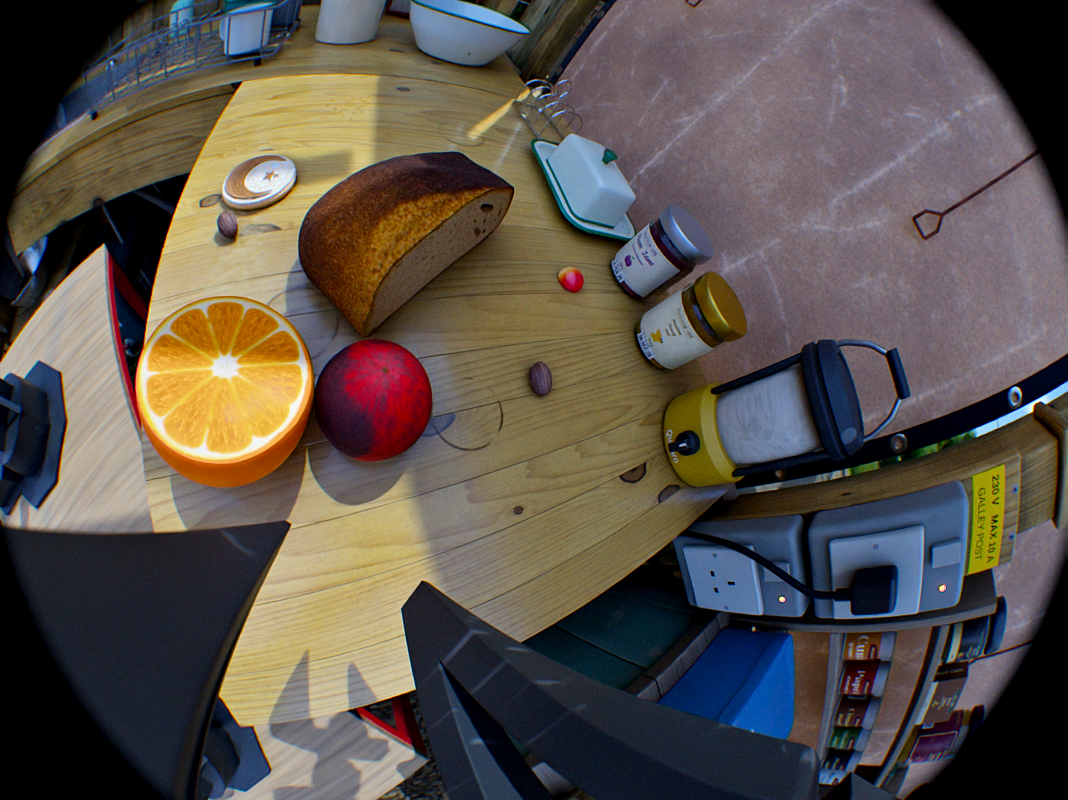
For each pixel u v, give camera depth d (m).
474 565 0.198
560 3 0.413
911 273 0.182
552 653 0.347
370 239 0.159
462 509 0.207
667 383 0.353
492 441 0.234
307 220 0.161
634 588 0.459
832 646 0.176
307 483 0.165
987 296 0.097
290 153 0.214
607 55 0.417
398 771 0.199
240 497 0.139
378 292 0.174
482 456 0.227
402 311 0.230
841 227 0.242
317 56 0.267
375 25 0.305
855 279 0.246
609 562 0.246
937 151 0.093
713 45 0.262
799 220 0.284
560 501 0.244
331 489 0.171
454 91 0.369
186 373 0.090
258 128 0.199
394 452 0.163
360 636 0.147
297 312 0.190
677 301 0.294
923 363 0.188
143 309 0.324
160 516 0.103
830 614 0.166
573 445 0.266
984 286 0.098
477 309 0.263
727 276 0.393
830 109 0.187
